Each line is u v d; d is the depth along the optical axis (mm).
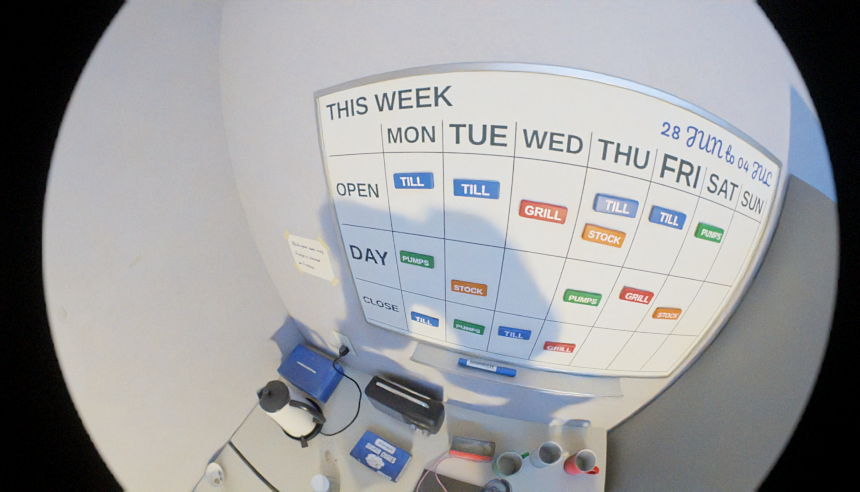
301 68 296
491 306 400
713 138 139
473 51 224
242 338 598
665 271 252
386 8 213
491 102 242
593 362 388
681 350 293
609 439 521
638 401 424
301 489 382
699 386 247
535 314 376
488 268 363
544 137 242
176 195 347
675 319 267
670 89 150
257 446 466
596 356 378
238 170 500
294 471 432
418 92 262
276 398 491
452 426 642
